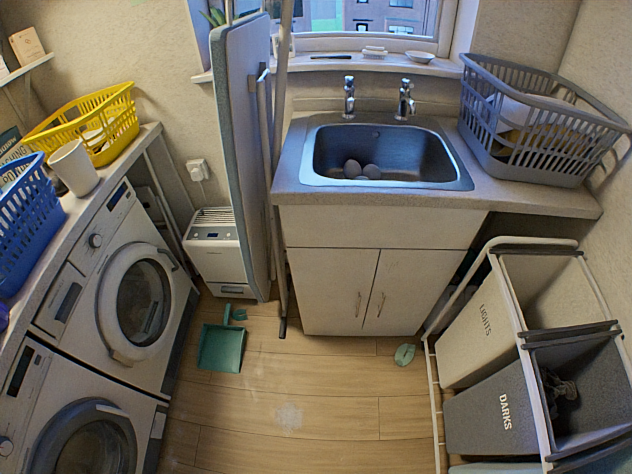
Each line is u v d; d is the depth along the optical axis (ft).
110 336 2.356
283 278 4.095
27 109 2.212
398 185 1.956
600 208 1.781
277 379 3.826
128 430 2.366
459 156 2.229
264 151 2.163
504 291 1.829
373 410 3.476
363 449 3.148
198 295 4.686
